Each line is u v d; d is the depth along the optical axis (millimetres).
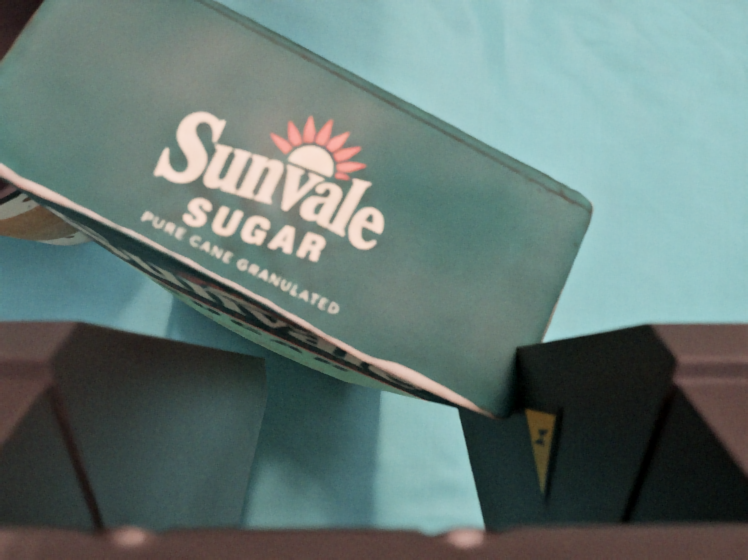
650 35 308
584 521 58
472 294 83
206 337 245
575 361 60
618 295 281
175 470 68
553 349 67
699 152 302
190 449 74
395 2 285
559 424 65
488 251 85
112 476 50
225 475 93
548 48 296
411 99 278
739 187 302
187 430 73
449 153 86
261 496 239
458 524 251
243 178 80
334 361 126
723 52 314
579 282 278
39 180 76
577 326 275
